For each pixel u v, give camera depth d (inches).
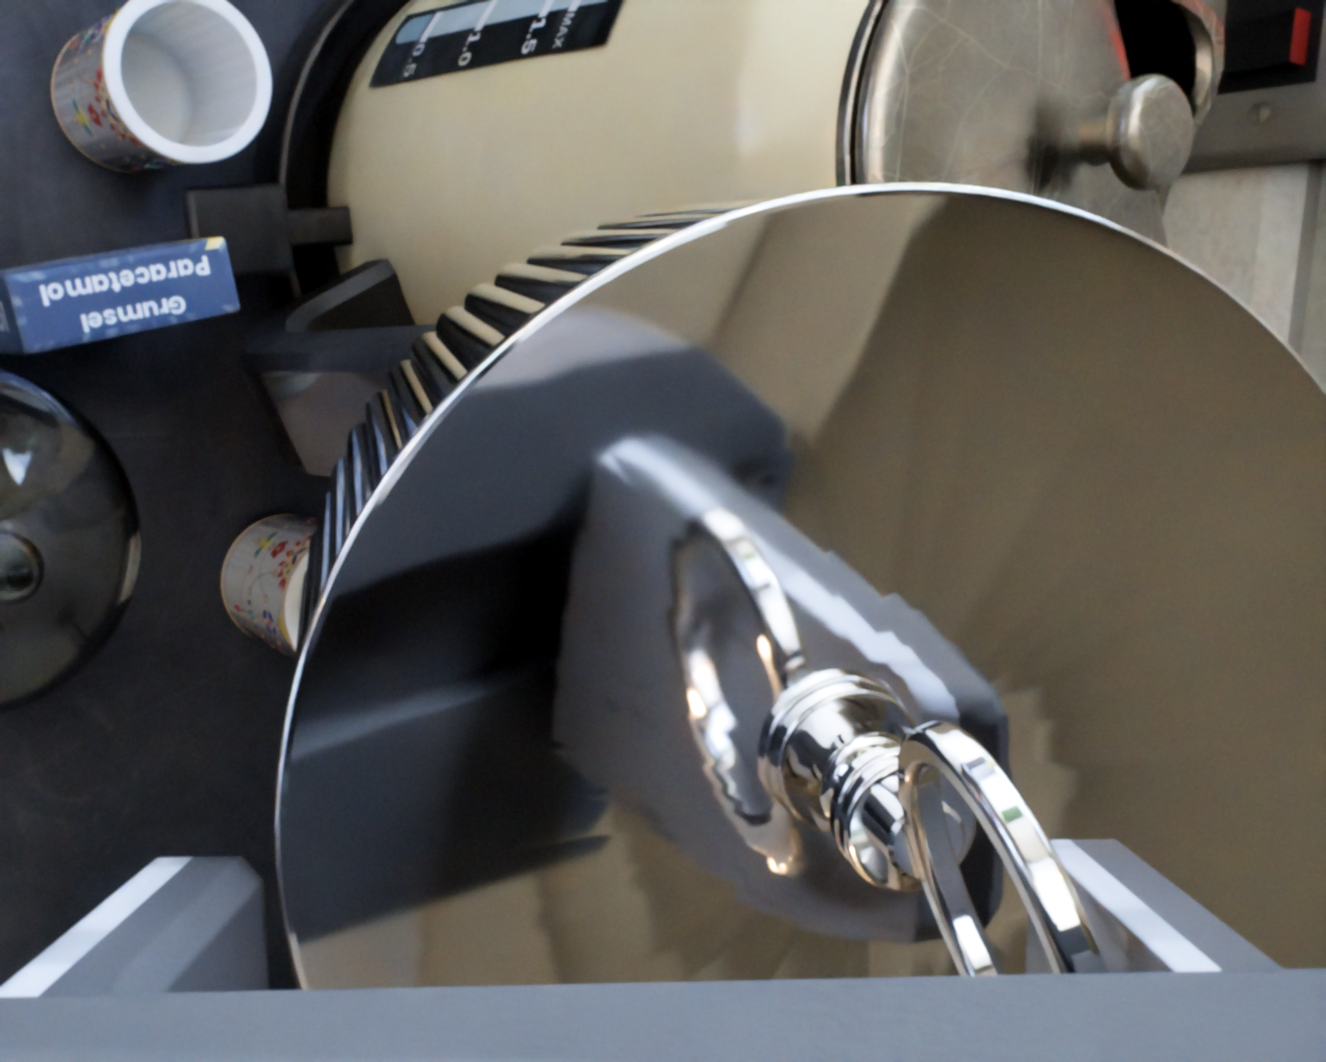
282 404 14.19
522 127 14.35
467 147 15.07
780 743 5.47
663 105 12.88
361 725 4.93
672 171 12.83
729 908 5.52
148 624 18.15
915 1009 2.46
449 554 4.89
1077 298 5.17
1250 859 5.83
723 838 5.47
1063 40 12.70
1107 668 5.61
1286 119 16.14
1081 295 5.17
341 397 13.32
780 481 5.16
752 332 4.97
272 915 19.59
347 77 17.61
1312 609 5.63
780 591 5.29
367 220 16.71
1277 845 5.82
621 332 4.85
